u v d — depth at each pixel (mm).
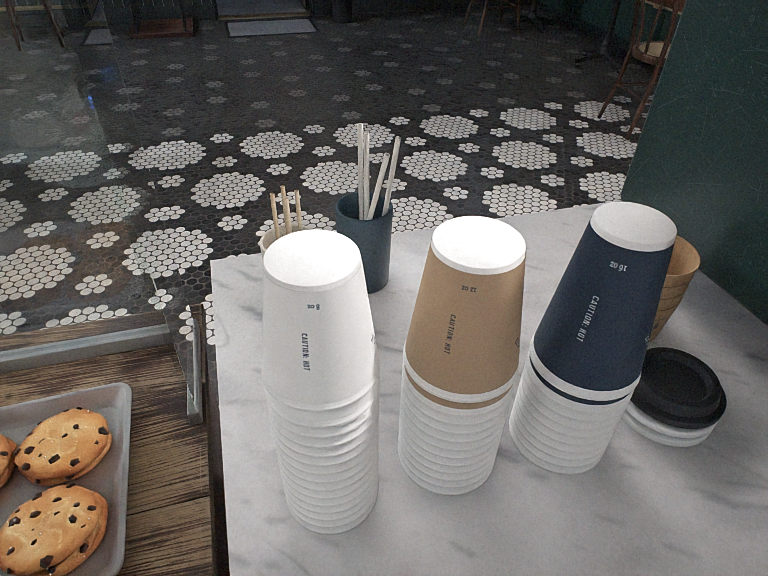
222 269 703
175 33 4761
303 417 339
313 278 288
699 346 609
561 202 2650
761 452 502
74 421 614
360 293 308
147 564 520
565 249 753
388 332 617
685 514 453
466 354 359
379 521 444
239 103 3583
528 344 606
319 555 422
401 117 3448
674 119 615
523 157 3031
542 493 466
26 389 682
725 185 565
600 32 5045
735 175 551
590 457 467
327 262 300
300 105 3575
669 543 434
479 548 428
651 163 661
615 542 434
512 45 4770
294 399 330
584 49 4544
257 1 5922
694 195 606
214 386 1711
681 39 588
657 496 466
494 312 342
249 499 457
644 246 342
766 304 542
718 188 574
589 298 376
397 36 4928
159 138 3136
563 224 803
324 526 426
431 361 374
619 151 3116
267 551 423
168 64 4184
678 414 488
